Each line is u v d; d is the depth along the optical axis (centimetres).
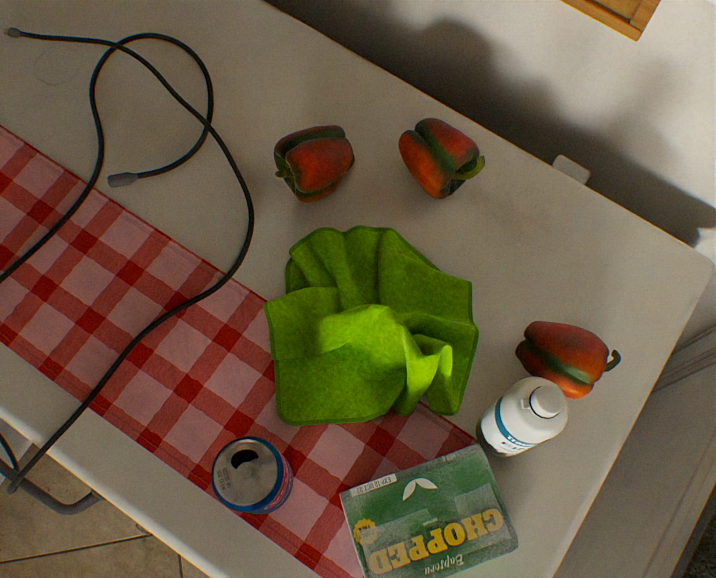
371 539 62.5
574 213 78.8
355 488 63.8
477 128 82.2
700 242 87.4
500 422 58.6
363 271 75.1
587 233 78.1
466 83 88.7
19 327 72.8
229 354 72.5
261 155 80.2
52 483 149.8
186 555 66.6
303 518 67.5
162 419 70.2
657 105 72.9
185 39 85.0
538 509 68.4
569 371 66.6
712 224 83.2
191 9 86.5
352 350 72.8
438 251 76.9
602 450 70.4
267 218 77.7
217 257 76.0
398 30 87.9
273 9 86.9
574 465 69.9
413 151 74.1
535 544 67.4
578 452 70.3
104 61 83.2
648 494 86.6
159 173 78.5
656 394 111.1
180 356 72.3
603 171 87.2
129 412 70.3
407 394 68.5
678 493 78.0
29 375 71.3
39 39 84.2
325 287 72.3
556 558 67.1
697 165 76.6
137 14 86.1
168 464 68.8
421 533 62.7
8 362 71.7
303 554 66.4
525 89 83.1
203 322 73.5
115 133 80.6
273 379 71.7
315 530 67.2
